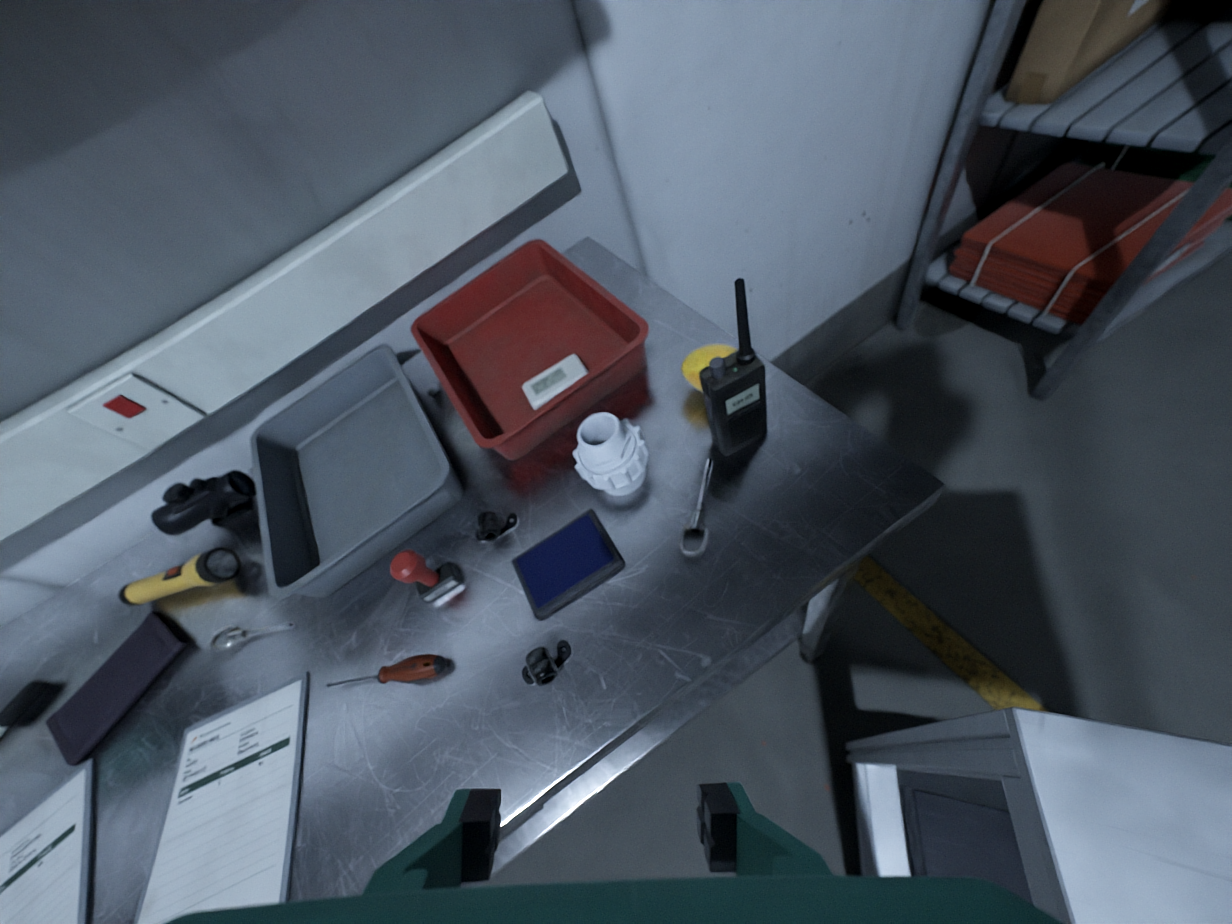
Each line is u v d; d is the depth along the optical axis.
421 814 0.430
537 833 1.011
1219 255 1.211
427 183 0.635
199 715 0.565
